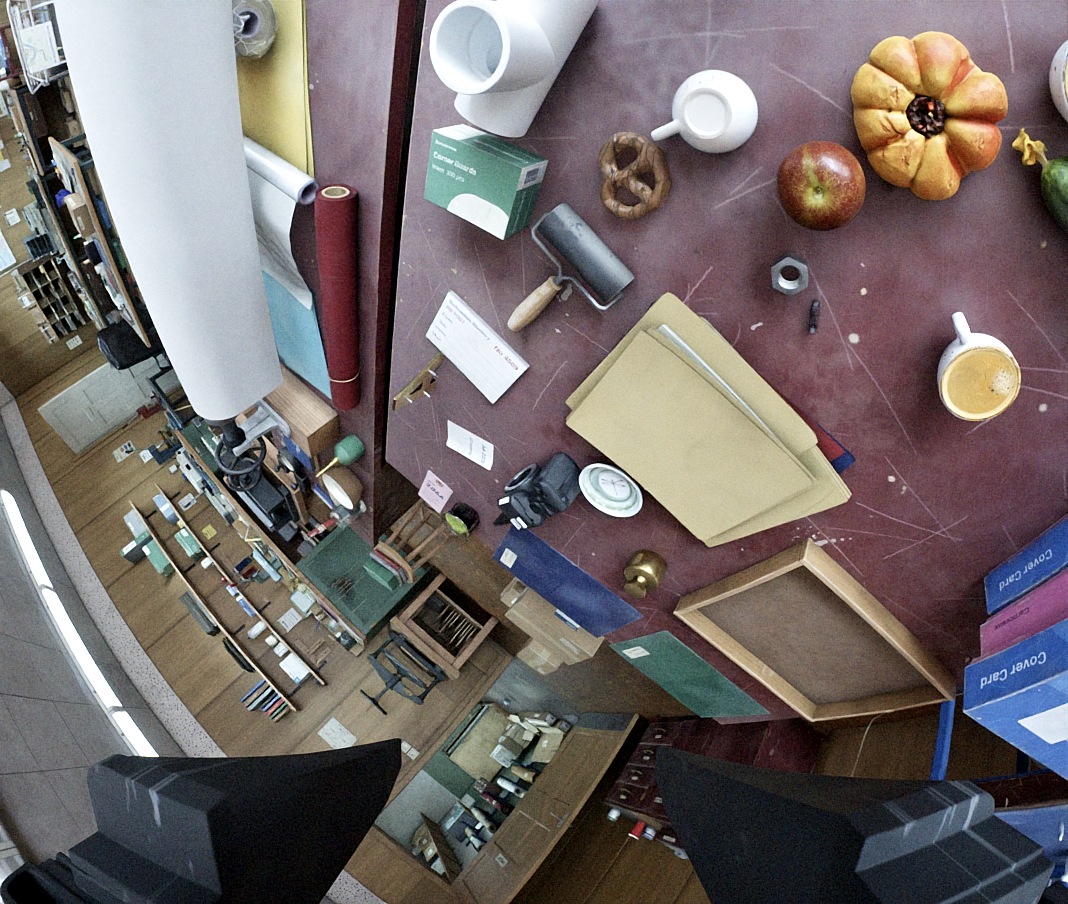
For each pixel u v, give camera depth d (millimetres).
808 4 171
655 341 393
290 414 1030
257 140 626
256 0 402
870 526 347
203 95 422
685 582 603
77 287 4619
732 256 326
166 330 647
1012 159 129
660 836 1654
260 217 653
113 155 404
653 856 1891
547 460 664
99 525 4015
